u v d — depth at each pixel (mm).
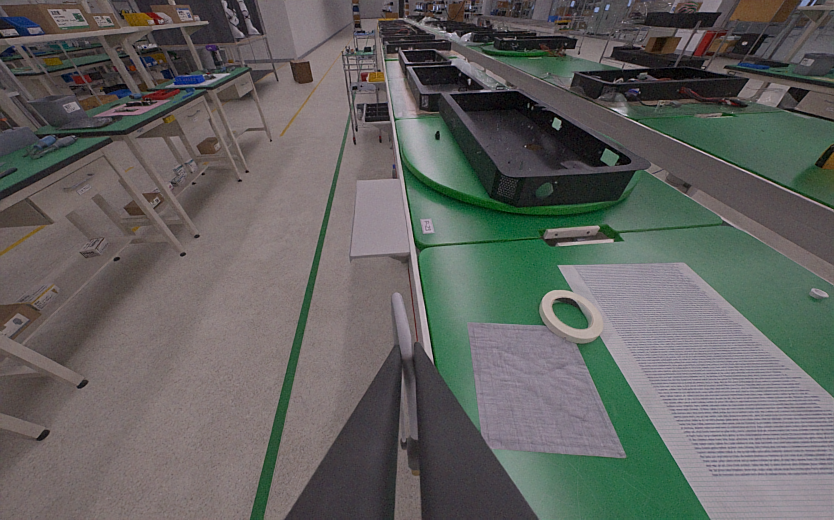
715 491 351
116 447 1076
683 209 819
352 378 1256
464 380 461
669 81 1622
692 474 364
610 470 369
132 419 1149
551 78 2246
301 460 1033
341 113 4392
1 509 948
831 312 544
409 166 1010
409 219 822
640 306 564
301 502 52
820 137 1206
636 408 424
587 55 8416
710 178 1106
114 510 940
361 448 64
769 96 4588
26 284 1741
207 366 1314
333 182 2666
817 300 566
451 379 463
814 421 406
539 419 415
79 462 1043
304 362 1318
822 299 568
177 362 1332
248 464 1027
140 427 1127
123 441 1091
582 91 1821
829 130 1265
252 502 948
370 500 51
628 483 359
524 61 2916
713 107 1565
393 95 1936
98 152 1380
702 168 1132
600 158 917
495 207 810
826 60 2030
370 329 1445
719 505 341
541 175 700
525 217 806
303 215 2253
